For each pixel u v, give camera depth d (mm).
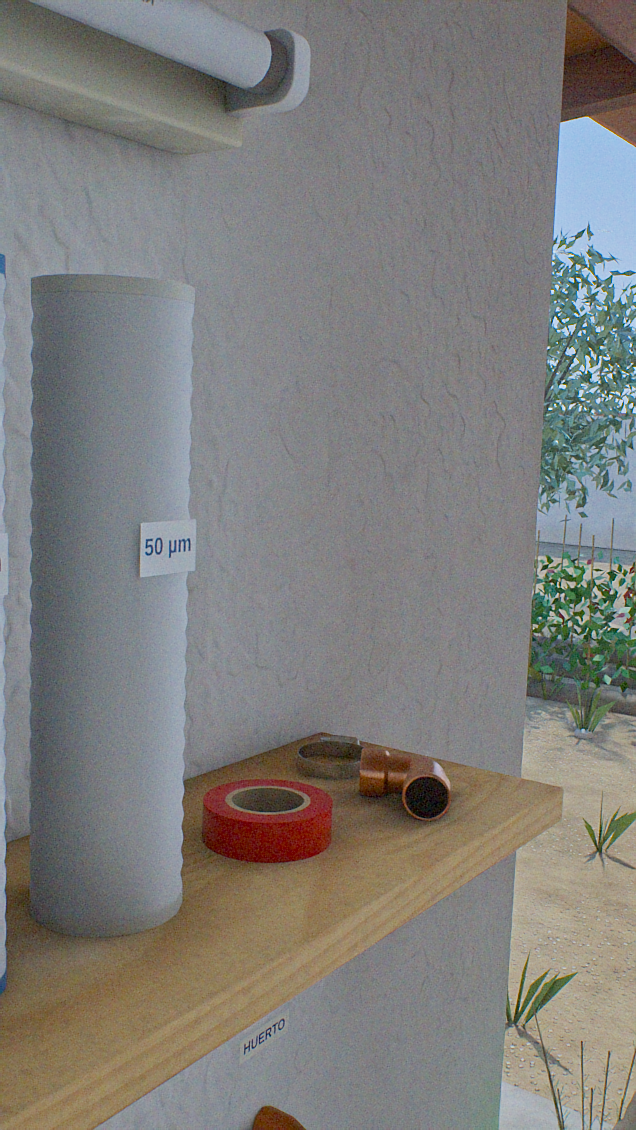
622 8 1523
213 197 588
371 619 761
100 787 418
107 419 401
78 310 397
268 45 490
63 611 412
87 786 418
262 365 636
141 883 429
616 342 9910
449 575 845
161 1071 364
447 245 792
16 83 446
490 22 809
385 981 830
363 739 768
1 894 379
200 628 616
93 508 405
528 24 858
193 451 596
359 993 800
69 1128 331
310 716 713
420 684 826
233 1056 683
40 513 414
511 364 893
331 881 486
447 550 838
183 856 508
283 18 619
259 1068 707
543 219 914
